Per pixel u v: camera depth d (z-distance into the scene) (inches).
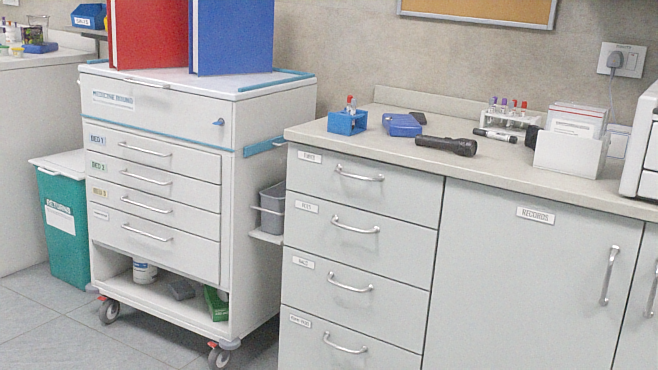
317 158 71.18
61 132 113.04
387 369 73.18
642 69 71.17
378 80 88.56
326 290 75.03
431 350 69.53
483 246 63.56
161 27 85.76
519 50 77.89
